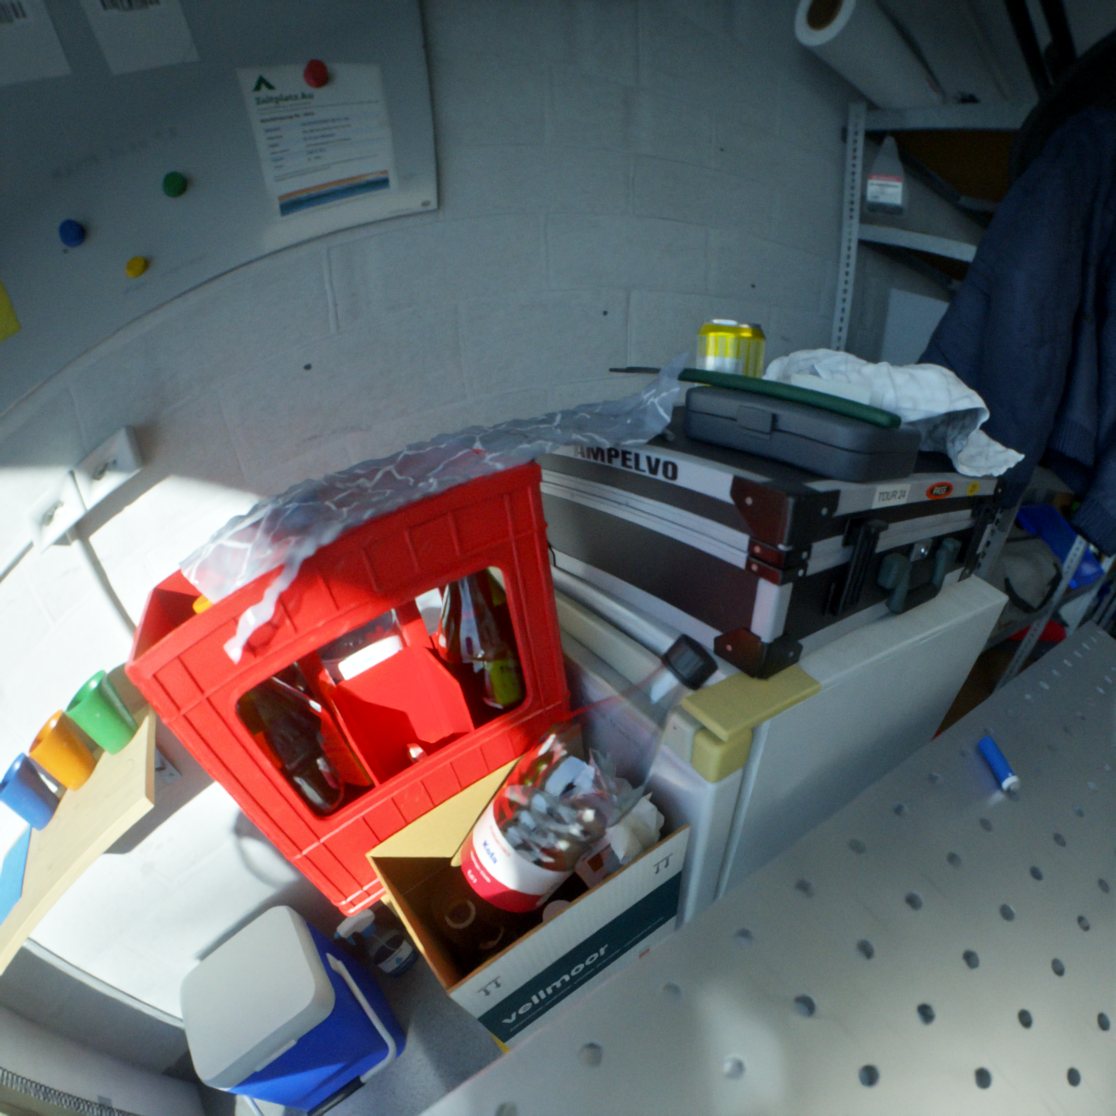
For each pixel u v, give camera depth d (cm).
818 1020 25.3
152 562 32.7
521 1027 51.3
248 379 22.7
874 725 52.4
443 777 42.3
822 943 27.2
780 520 25.4
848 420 22.8
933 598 46.2
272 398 27.3
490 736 42.2
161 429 19.7
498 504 26.4
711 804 41.8
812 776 51.7
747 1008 25.6
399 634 39.9
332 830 37.9
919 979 26.2
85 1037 65.5
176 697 21.5
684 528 31.4
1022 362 24.5
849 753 53.9
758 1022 25.3
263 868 78.6
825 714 42.3
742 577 31.2
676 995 27.2
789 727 39.9
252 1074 73.2
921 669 48.8
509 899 41.1
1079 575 123.7
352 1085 86.6
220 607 19.7
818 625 36.6
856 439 23.1
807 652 38.5
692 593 35.9
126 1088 73.7
